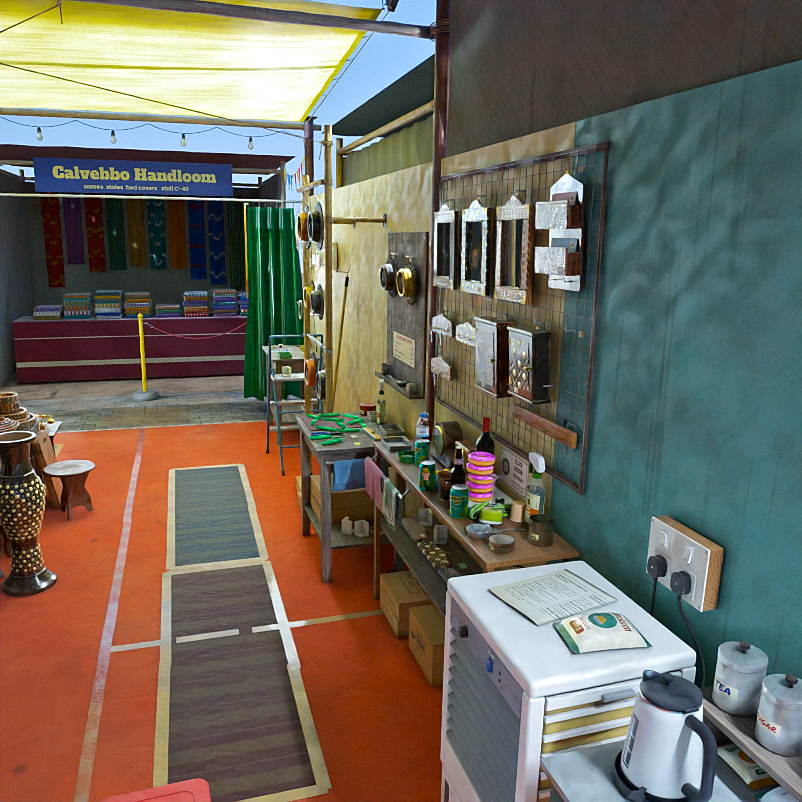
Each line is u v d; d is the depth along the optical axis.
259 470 5.650
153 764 2.478
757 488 1.566
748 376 1.576
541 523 2.321
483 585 1.947
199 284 11.384
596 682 1.567
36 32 3.955
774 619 1.534
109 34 4.042
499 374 2.647
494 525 2.511
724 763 1.475
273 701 2.838
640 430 1.969
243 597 3.657
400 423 4.196
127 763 2.479
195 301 9.166
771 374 1.512
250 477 5.482
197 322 9.106
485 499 2.710
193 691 2.888
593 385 2.186
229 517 4.694
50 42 4.088
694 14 1.702
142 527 4.506
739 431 1.610
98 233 10.678
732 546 1.648
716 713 1.468
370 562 4.085
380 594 3.578
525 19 2.522
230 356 9.326
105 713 2.739
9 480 3.519
